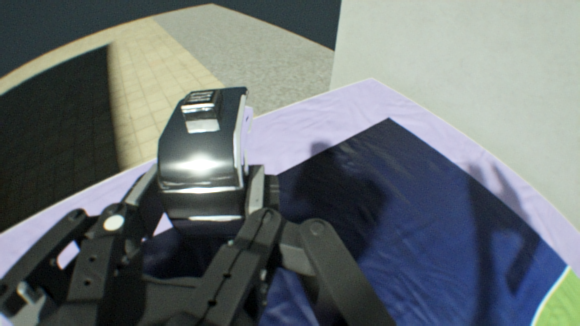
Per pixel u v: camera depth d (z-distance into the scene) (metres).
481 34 0.470
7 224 1.101
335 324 0.065
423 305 0.285
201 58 3.053
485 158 0.517
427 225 0.382
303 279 0.087
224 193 0.100
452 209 0.406
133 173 0.437
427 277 0.315
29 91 2.621
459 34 0.520
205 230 0.112
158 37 3.858
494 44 0.453
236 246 0.076
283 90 2.464
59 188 1.421
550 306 0.236
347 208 0.406
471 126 0.596
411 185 0.447
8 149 1.671
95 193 0.394
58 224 0.073
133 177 0.430
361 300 0.060
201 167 0.099
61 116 2.091
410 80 0.712
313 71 2.831
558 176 0.403
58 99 2.366
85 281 0.051
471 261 0.328
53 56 3.763
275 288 0.307
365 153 0.506
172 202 0.101
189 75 2.682
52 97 2.415
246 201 0.099
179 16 5.052
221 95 0.121
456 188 0.443
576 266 0.276
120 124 1.992
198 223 0.107
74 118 2.061
